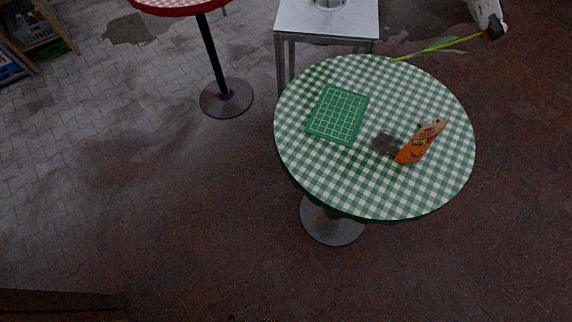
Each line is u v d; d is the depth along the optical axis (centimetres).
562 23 281.9
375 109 97.7
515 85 241.3
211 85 241.5
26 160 209.4
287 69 253.0
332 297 162.4
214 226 183.6
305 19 116.2
